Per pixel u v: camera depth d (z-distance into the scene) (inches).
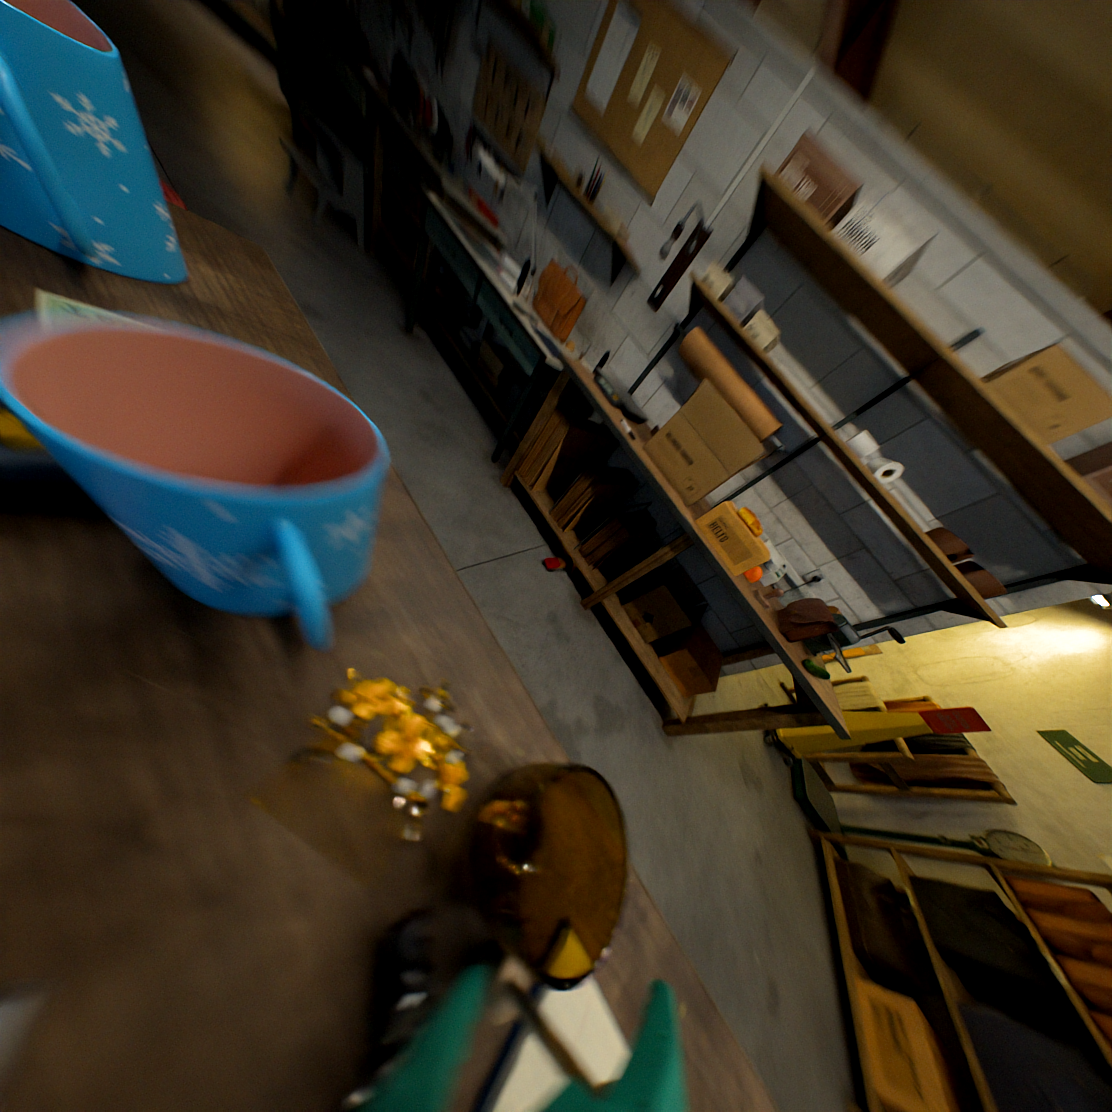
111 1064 3.42
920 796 79.34
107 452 4.21
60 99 6.08
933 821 77.24
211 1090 3.68
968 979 52.20
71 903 3.72
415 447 58.75
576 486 60.02
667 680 62.94
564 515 64.41
